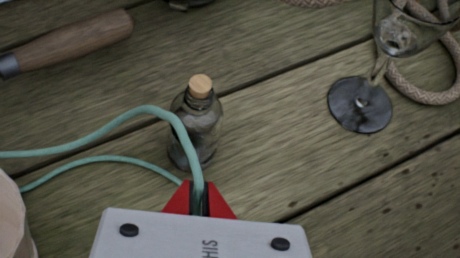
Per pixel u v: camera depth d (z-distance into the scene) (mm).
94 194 465
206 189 272
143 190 472
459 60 566
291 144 509
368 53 570
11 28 538
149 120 508
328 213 480
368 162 508
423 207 492
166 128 503
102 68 526
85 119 498
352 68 558
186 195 258
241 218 470
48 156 478
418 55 577
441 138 534
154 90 521
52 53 472
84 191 466
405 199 494
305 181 492
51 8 555
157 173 481
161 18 563
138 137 496
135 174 478
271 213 475
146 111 303
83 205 460
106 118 501
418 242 475
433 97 538
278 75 546
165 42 549
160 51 543
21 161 472
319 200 489
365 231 475
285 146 507
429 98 537
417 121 536
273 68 548
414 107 544
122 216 192
